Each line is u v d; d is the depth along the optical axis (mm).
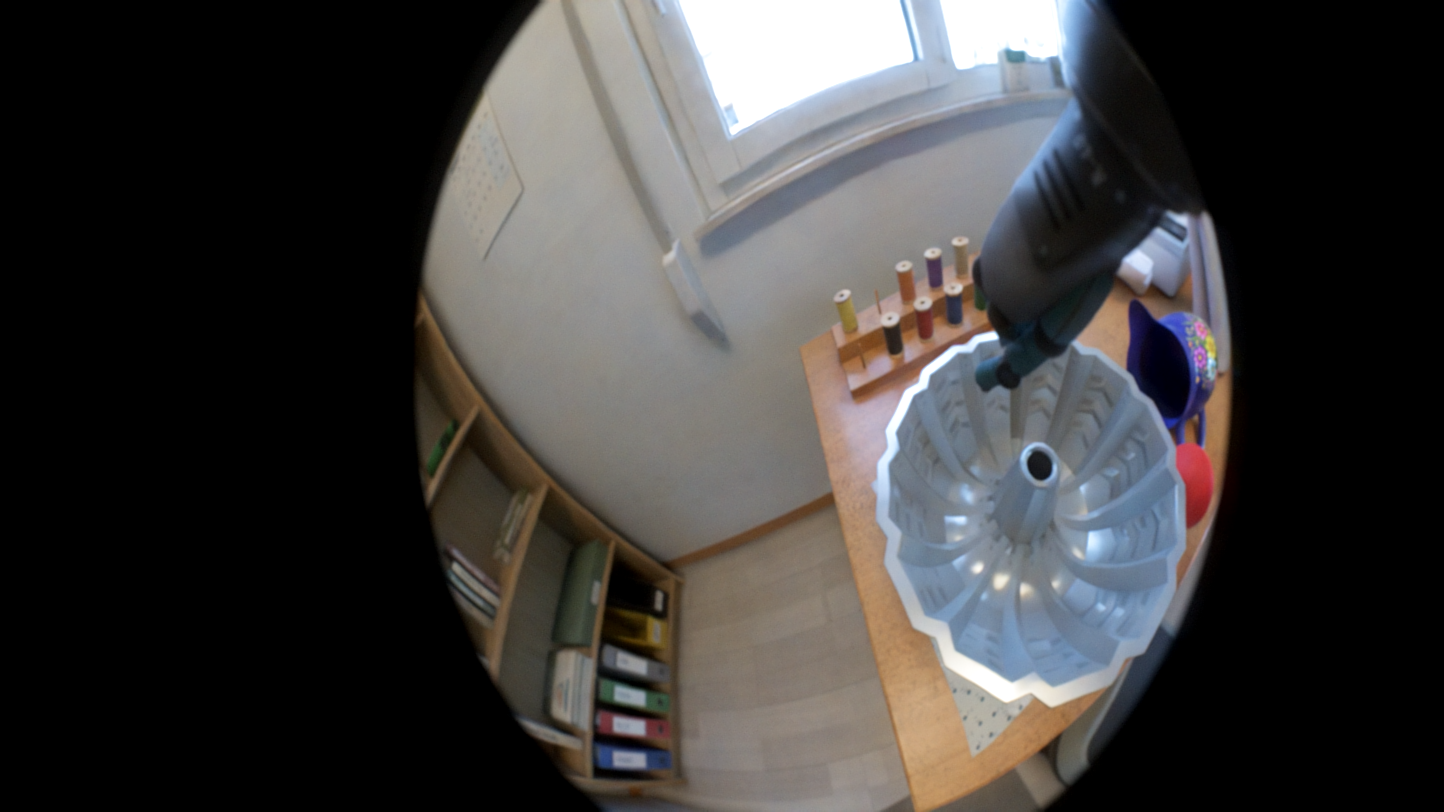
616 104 345
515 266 400
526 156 307
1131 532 119
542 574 608
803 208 551
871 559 249
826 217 572
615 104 344
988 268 99
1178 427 133
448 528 285
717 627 916
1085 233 56
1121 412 150
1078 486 189
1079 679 71
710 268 566
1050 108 493
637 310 562
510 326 454
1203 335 103
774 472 946
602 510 864
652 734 527
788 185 521
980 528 212
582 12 216
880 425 346
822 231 586
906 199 585
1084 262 61
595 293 510
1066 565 160
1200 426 119
